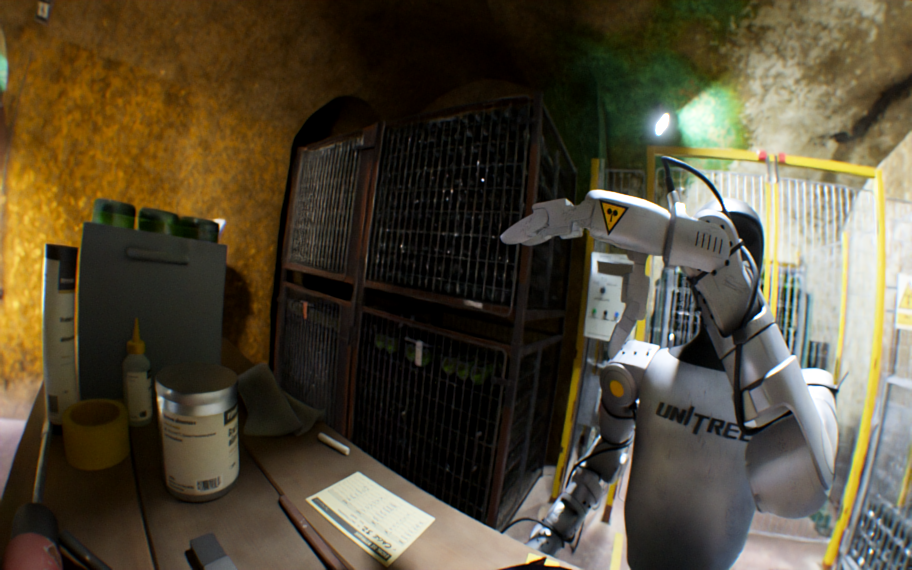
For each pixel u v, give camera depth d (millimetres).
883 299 840
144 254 414
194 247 521
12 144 854
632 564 361
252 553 253
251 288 2580
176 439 273
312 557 276
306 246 2431
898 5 540
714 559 274
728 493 275
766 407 170
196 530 247
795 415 151
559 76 2497
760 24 1251
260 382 543
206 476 291
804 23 1055
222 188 2268
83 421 266
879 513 620
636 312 276
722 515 277
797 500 141
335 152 2371
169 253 478
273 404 529
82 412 266
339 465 459
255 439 458
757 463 179
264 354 2729
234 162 2329
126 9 1239
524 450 1754
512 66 2579
